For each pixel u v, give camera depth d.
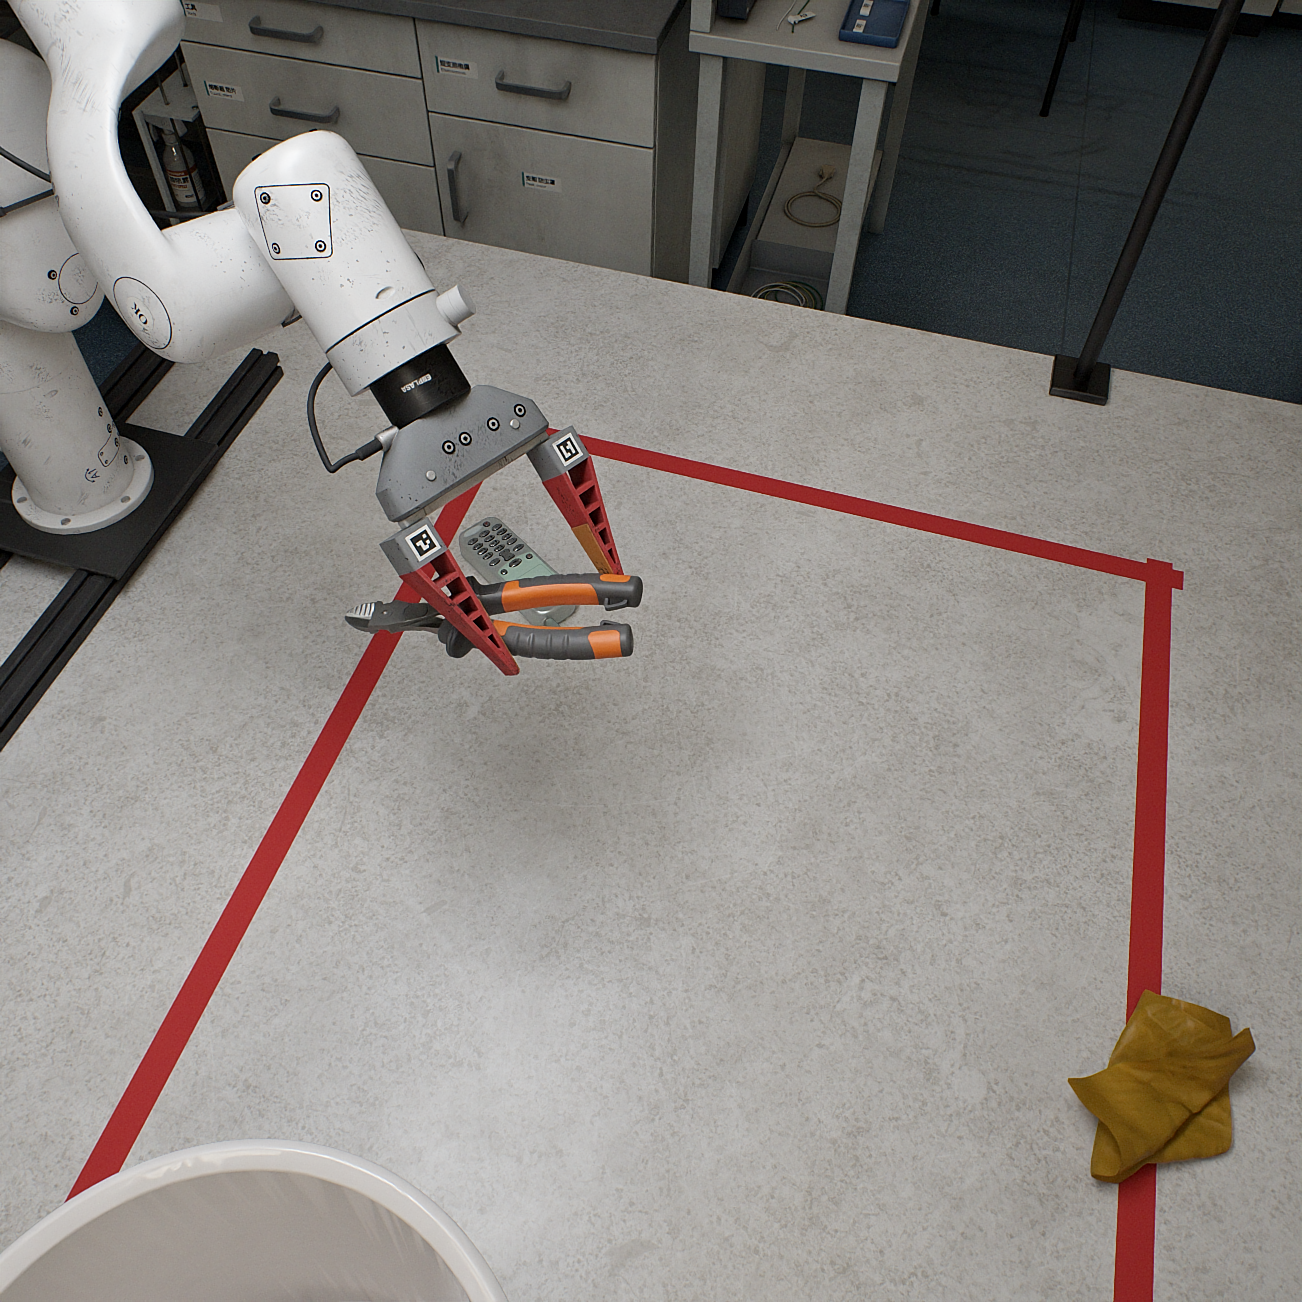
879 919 0.882
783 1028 0.831
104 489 1.055
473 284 1.352
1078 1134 0.790
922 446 1.197
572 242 2.022
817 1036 0.828
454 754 0.965
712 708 0.997
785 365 1.272
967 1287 0.733
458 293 0.654
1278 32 3.567
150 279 0.636
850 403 1.236
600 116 1.824
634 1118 0.792
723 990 0.847
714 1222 0.753
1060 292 2.757
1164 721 0.995
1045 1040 0.828
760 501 1.147
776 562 1.098
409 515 0.663
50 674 0.996
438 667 1.019
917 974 0.856
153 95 2.077
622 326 1.309
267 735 0.974
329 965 0.854
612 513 1.134
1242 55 3.475
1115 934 0.877
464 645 0.715
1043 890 0.898
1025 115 3.247
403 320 0.641
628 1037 0.825
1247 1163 0.780
